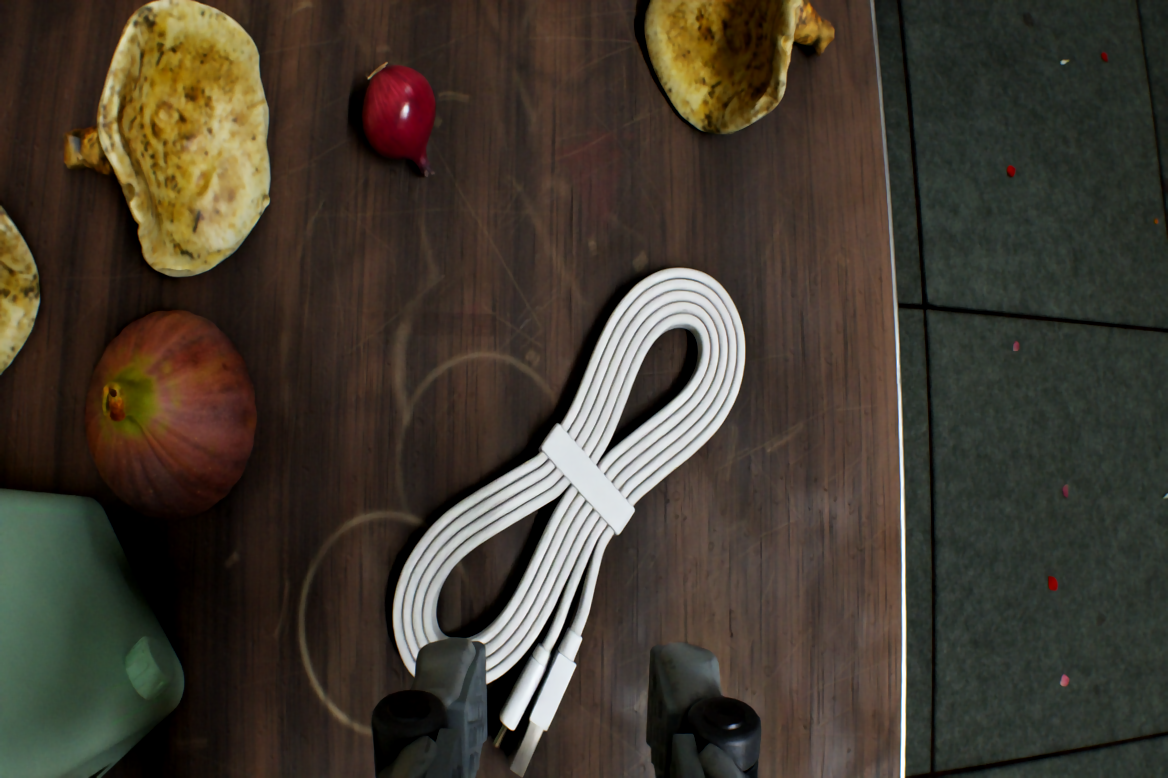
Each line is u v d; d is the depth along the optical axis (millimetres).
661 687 137
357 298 236
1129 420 1149
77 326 222
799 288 258
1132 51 1229
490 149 247
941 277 1115
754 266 256
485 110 248
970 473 1092
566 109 252
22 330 214
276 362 230
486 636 225
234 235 224
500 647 226
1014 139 1163
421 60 246
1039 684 1079
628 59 257
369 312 236
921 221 1121
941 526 1077
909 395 1088
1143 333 1171
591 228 249
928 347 1104
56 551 177
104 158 214
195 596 220
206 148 215
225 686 219
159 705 196
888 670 250
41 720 138
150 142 201
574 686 235
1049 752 1073
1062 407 1129
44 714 140
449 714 129
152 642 187
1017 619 1083
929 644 1058
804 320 257
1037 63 1188
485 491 228
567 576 230
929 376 1100
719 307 245
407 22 247
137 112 194
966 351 1110
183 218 214
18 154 223
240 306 230
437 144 244
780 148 262
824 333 257
